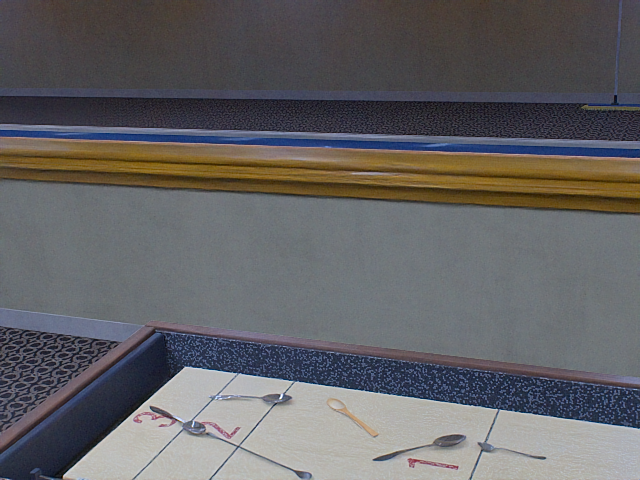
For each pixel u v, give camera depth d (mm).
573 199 3223
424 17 8944
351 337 3769
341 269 3681
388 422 2011
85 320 4279
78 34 10494
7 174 4151
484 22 8745
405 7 8981
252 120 8840
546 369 2091
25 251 4282
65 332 4351
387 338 3707
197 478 1852
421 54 9076
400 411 2052
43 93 10946
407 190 3447
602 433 1917
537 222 3313
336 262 3679
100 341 4259
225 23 9759
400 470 1834
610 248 3245
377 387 2244
